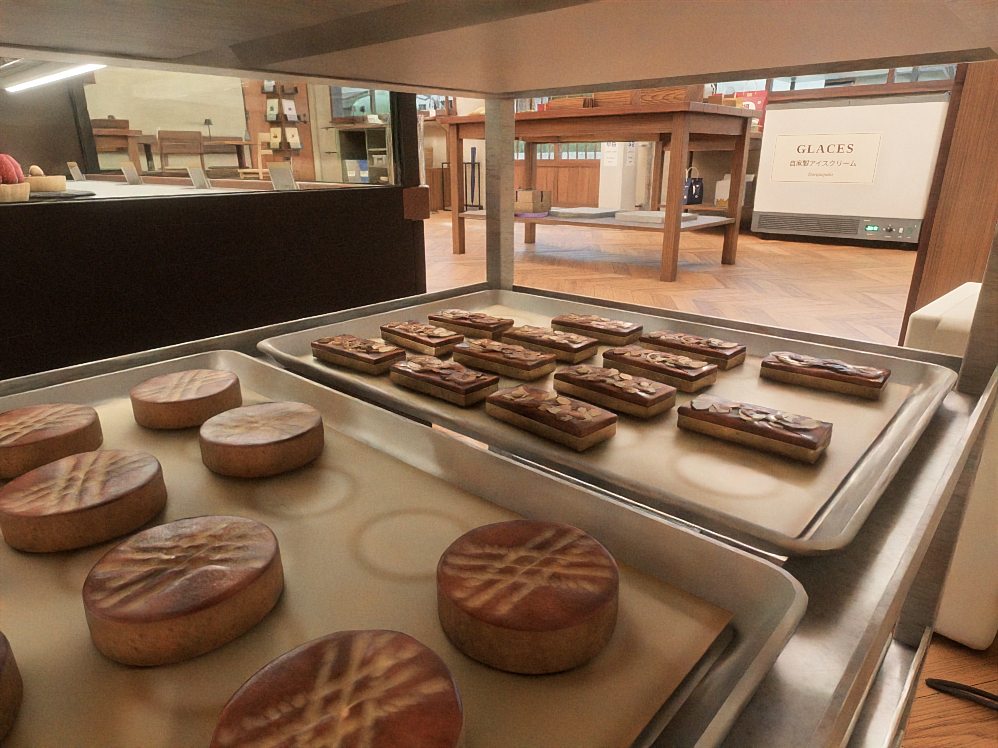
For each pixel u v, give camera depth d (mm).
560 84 505
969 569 699
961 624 717
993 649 738
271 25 276
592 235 4662
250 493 282
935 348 673
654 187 4803
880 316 2270
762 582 208
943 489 247
